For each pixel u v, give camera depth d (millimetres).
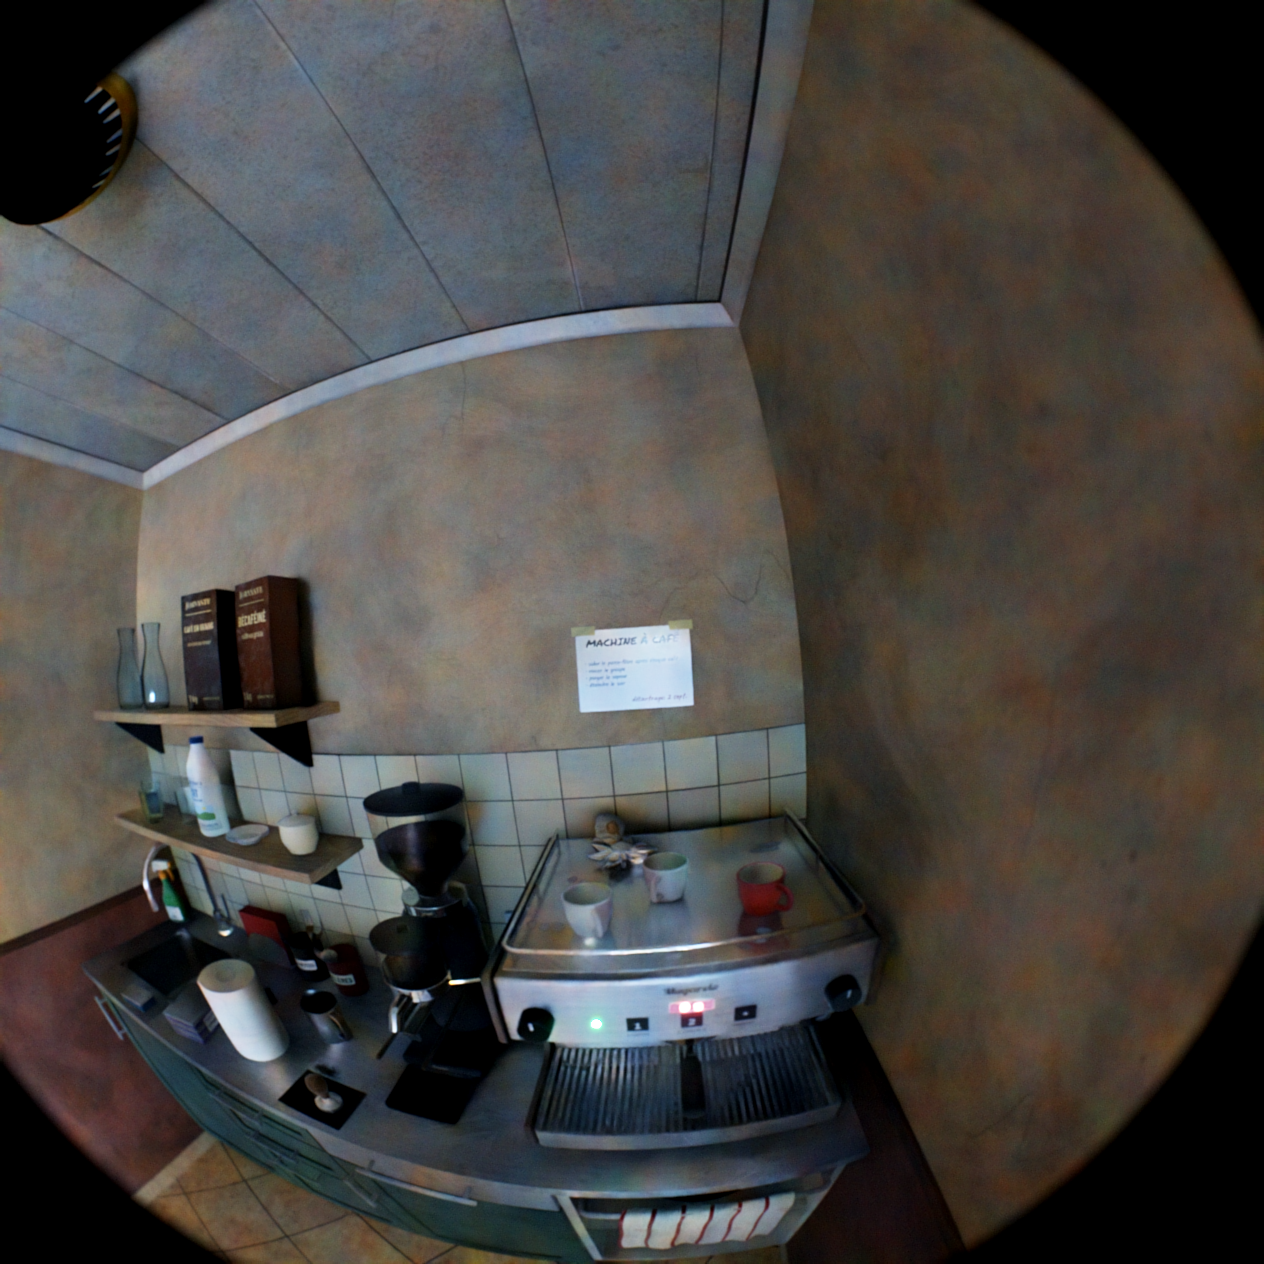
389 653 955
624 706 900
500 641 930
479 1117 476
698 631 893
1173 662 109
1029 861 228
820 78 210
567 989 427
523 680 924
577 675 914
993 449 265
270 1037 526
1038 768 238
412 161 412
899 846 467
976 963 259
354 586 968
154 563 1059
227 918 938
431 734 941
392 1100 483
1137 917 93
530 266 724
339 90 233
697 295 847
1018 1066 133
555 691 917
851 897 496
